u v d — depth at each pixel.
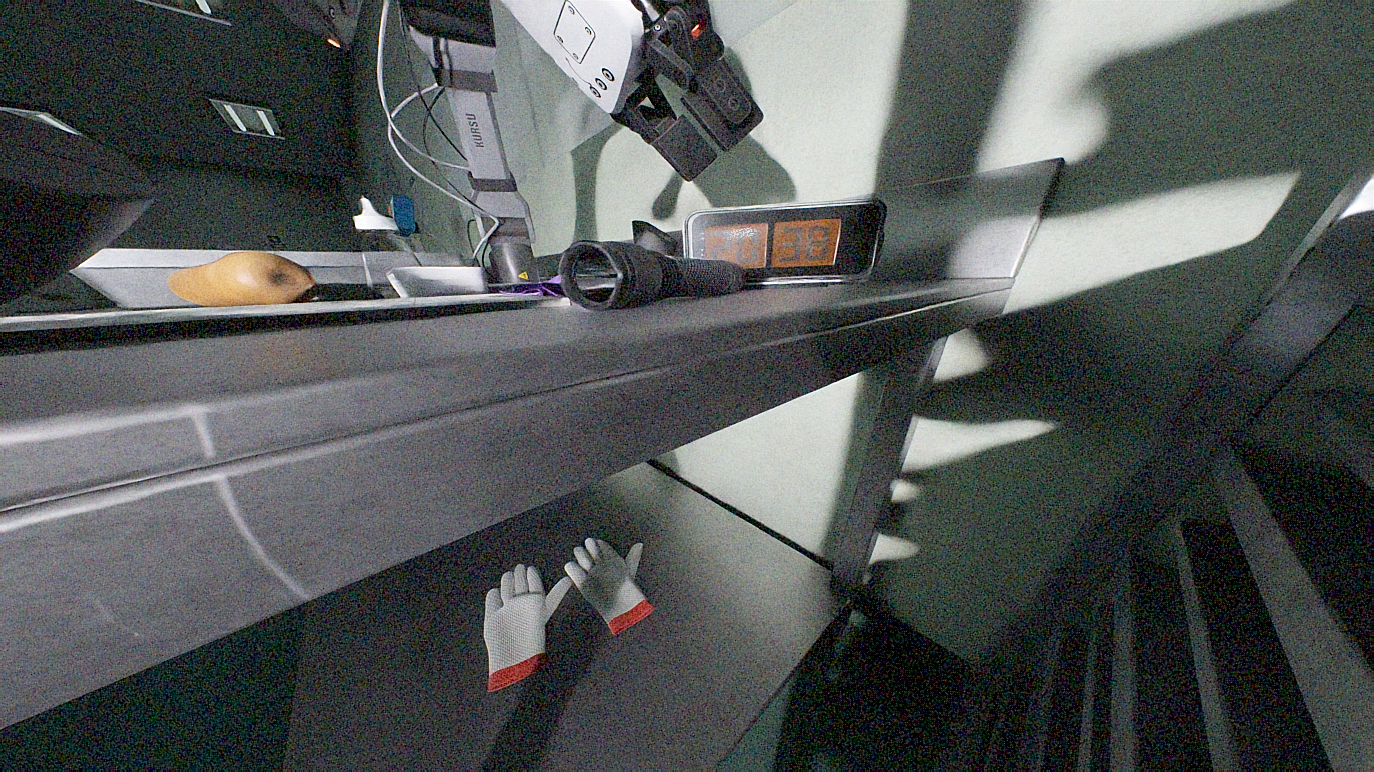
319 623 0.572
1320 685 0.117
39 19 1.693
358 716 0.445
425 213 2.081
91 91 2.288
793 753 0.514
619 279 0.122
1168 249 0.273
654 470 0.994
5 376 0.054
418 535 0.060
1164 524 0.330
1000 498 0.422
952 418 0.428
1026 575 0.433
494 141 0.460
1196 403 0.253
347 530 0.053
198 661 0.677
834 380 0.149
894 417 0.409
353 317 0.130
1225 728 0.154
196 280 0.288
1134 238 0.282
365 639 0.543
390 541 0.058
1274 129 0.227
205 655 0.687
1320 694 0.115
